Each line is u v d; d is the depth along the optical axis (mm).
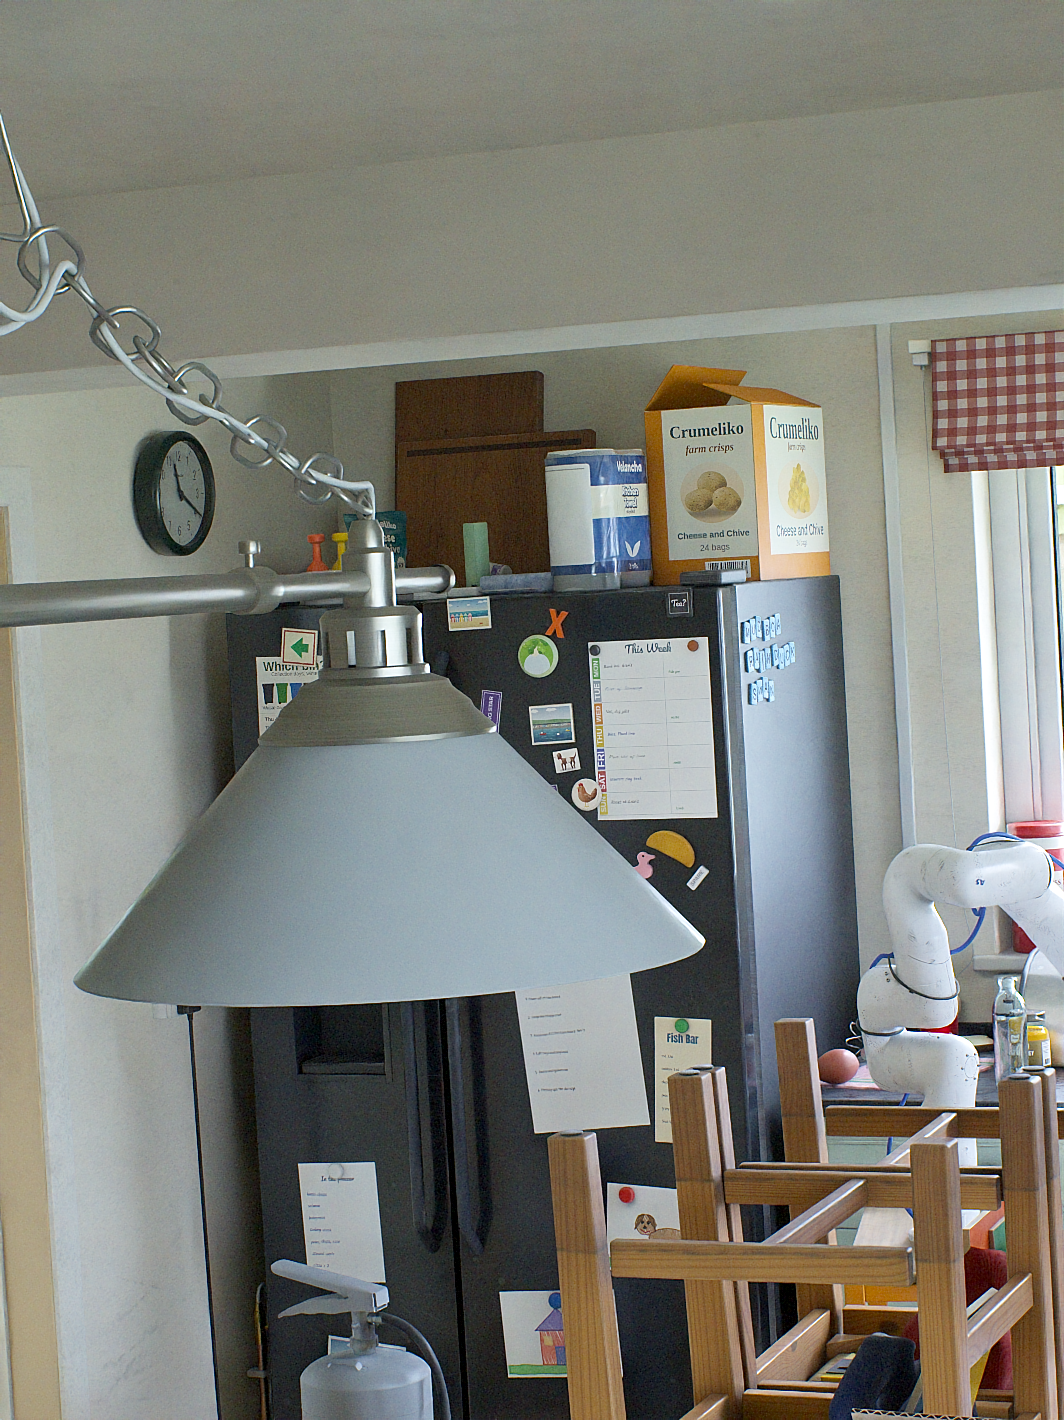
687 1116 3664
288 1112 5495
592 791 5235
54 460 5194
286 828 1421
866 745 5820
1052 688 5814
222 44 2549
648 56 2732
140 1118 5382
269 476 5923
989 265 3108
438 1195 5397
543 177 3277
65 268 1228
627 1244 3309
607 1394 3318
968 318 5698
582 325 3274
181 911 1422
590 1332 3321
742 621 5244
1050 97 3075
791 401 5616
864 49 2760
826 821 5650
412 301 3341
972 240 3113
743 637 5235
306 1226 5495
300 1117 5487
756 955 5249
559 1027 5292
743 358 5862
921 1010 4756
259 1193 5781
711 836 5171
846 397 5793
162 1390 5419
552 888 1414
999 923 5783
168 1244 5457
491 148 3274
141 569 5453
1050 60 2885
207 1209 5593
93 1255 5219
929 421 5737
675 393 5543
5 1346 5116
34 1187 5090
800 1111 4045
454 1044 5304
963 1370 3182
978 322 5692
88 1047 5228
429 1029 5384
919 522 5756
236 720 5484
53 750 5158
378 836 1407
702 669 5158
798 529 5584
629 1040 5247
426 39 2580
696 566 5453
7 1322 5122
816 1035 5548
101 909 5284
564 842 1446
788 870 5430
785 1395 3646
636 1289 5271
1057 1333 3559
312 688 1474
